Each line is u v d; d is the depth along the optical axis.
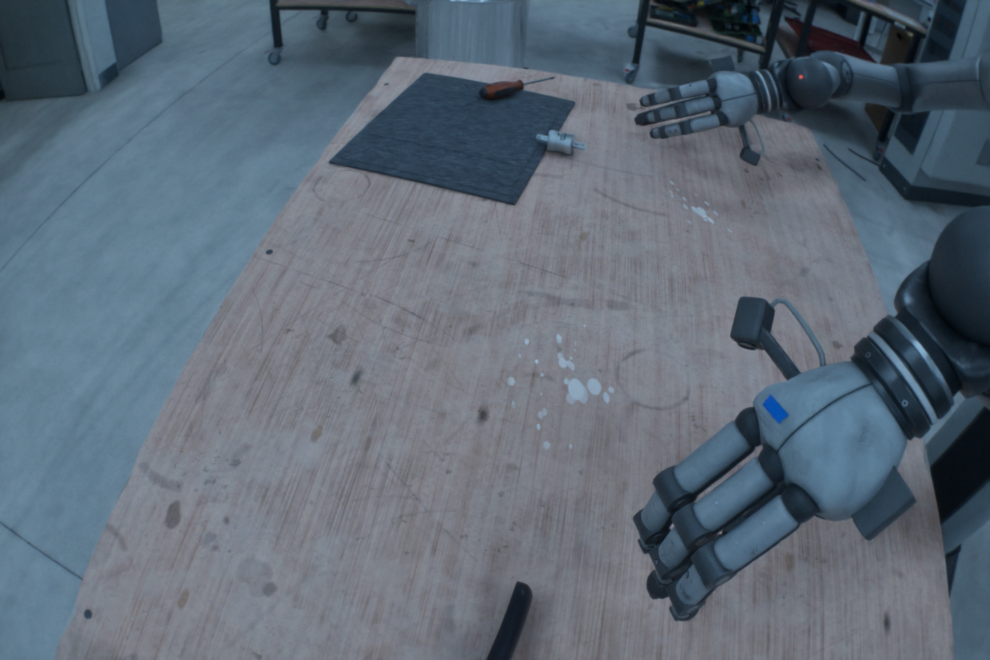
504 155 0.797
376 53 2.964
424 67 0.992
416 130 0.833
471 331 0.594
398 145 0.804
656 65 3.056
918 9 2.111
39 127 2.568
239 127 2.428
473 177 0.759
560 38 3.215
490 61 2.233
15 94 2.836
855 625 0.397
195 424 0.505
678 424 0.532
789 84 0.705
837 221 0.767
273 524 0.450
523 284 0.640
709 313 0.627
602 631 0.407
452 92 0.919
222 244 1.906
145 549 0.421
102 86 2.826
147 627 0.377
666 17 2.588
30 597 1.060
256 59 2.946
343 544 0.444
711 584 0.256
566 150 0.799
